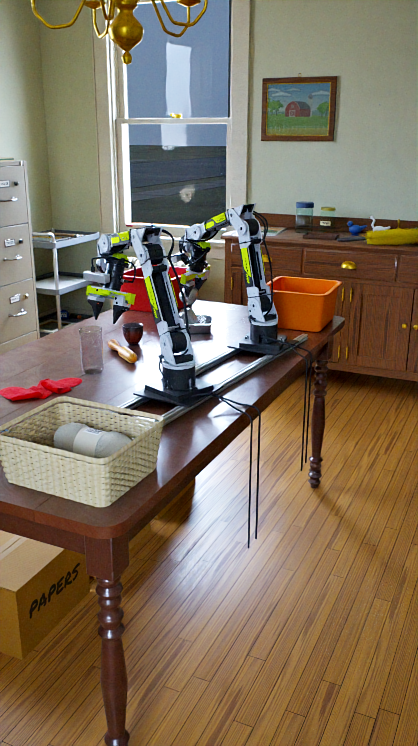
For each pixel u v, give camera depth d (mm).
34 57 4798
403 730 1832
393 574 2476
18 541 2236
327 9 3992
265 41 4190
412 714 1882
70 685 1978
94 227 5088
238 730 1831
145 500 1450
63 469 1425
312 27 4055
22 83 4726
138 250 1985
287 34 4125
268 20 4147
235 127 4403
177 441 1725
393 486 3087
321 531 2740
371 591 2384
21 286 4040
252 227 2340
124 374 2196
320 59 4088
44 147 5026
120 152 4863
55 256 4568
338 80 4081
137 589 2392
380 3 3869
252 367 2206
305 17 4055
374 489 3061
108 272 2185
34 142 4921
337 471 3222
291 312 2663
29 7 4684
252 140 4402
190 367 1941
